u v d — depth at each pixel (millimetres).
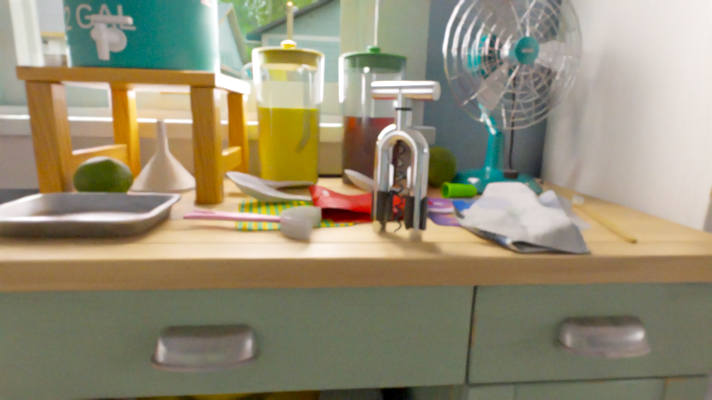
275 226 443
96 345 375
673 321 431
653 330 431
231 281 353
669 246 418
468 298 402
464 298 401
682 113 521
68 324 368
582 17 723
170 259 345
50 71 484
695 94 503
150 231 417
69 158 530
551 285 408
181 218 469
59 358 374
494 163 702
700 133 496
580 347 401
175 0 504
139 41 490
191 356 359
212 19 566
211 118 517
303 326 391
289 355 396
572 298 413
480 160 859
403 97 389
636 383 445
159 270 345
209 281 352
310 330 393
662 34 552
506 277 379
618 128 633
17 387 376
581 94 724
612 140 646
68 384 381
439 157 681
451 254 375
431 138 788
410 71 786
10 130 712
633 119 602
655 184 562
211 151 526
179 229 427
